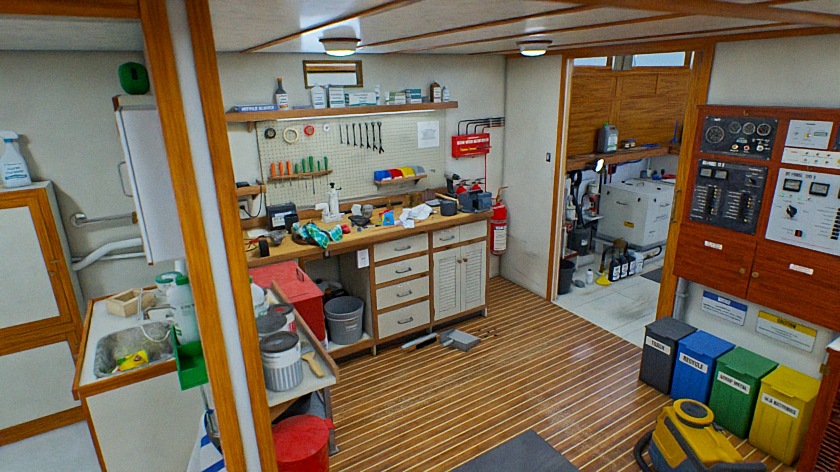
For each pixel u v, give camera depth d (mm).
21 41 1891
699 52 2562
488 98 3859
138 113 1027
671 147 4980
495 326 3535
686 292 2852
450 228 3247
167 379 1672
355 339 3122
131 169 1046
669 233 2901
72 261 2593
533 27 1834
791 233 2231
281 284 2217
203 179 983
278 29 1691
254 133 2961
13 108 2330
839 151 2027
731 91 2445
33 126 2388
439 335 3430
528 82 3684
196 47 906
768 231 2314
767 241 2330
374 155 3416
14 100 2325
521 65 3717
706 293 2747
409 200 3680
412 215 3264
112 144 2583
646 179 4897
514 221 4126
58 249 2379
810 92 2160
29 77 2333
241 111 2751
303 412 2311
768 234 2317
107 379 1571
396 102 3294
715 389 2463
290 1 1117
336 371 1281
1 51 2256
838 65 2058
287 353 1208
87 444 2463
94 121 2515
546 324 3546
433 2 1182
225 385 1110
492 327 3522
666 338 2660
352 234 2919
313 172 3150
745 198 2364
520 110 3816
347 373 3009
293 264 2464
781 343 2452
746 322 2585
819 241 2142
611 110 4704
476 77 3744
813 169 2117
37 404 2507
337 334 3075
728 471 1876
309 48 2666
